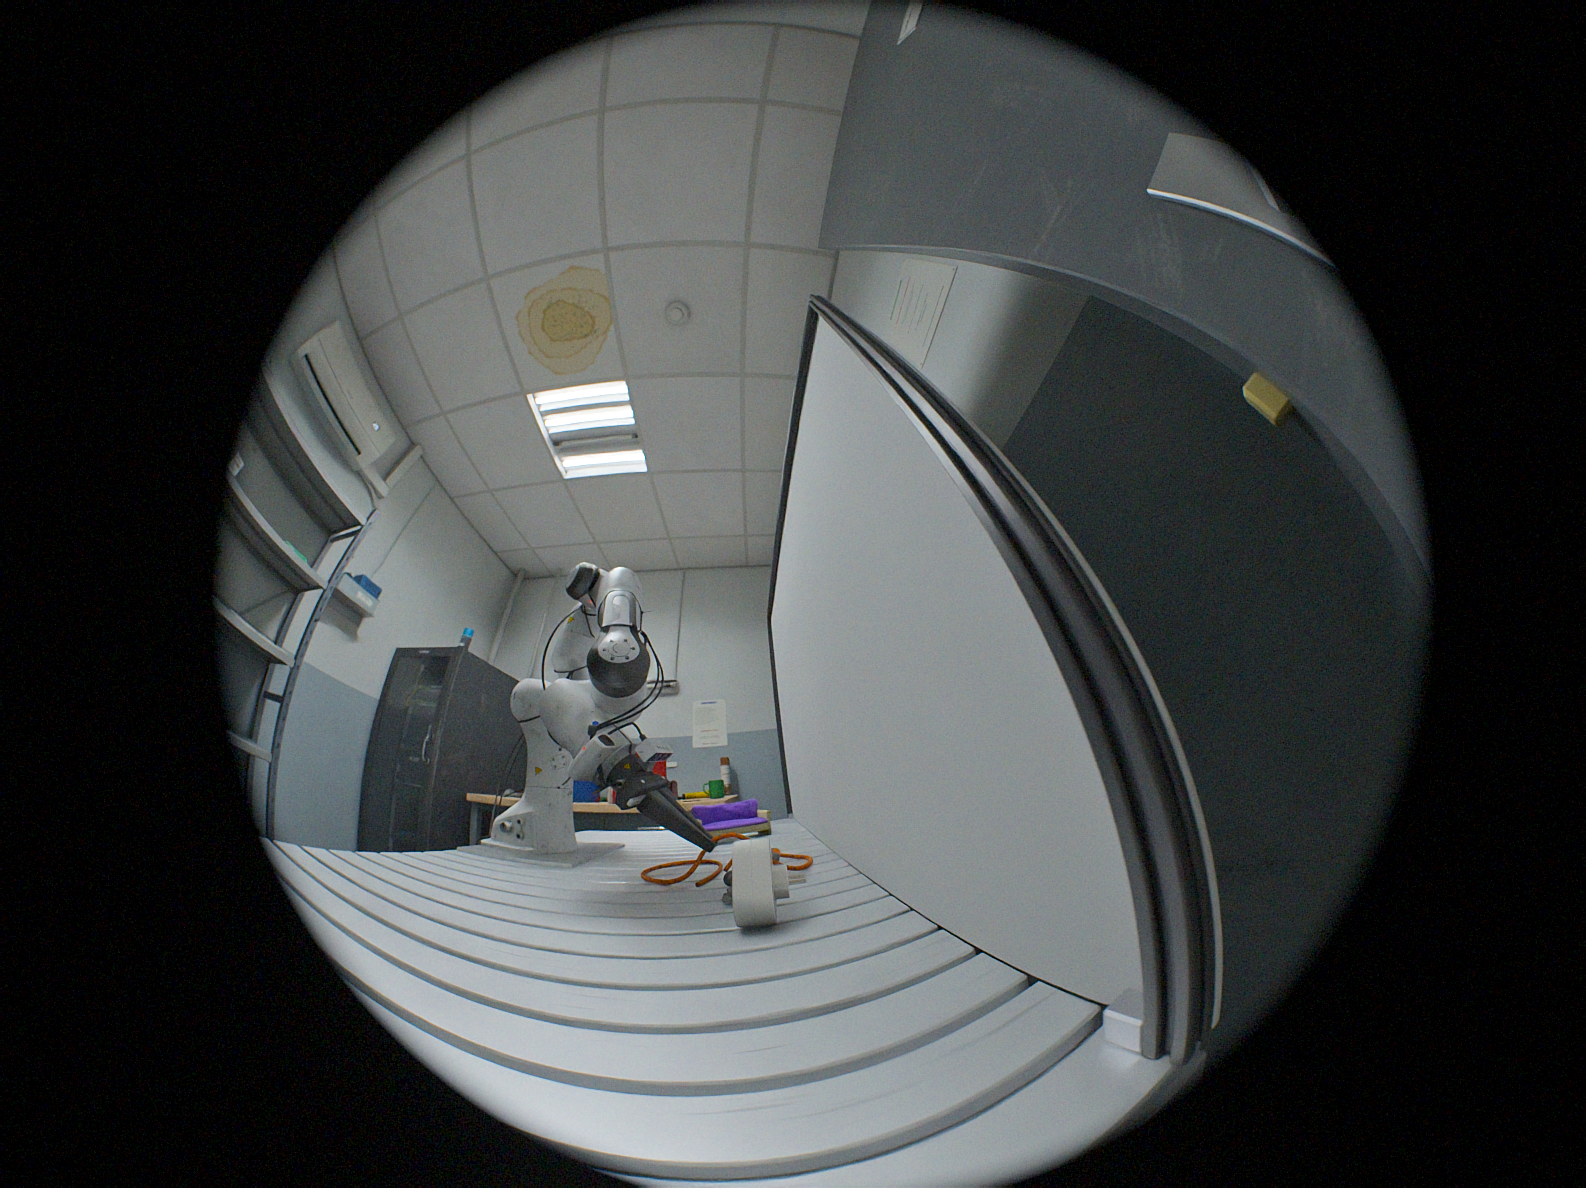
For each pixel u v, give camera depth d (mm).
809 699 621
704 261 866
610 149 368
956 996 92
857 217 316
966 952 129
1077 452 272
